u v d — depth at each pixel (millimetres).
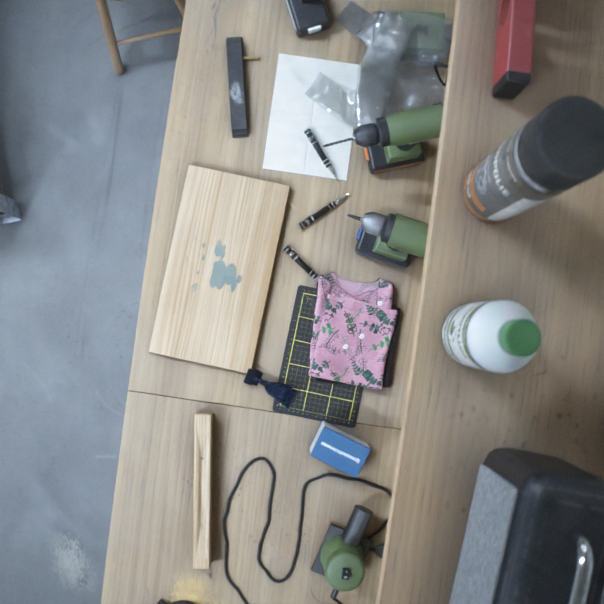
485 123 704
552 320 701
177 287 1619
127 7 2555
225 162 1644
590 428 699
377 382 1606
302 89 1648
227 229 1623
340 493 1631
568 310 701
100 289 2533
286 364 1634
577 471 588
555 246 702
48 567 2511
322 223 1643
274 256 1623
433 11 1656
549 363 700
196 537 1582
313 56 1651
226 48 1630
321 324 1613
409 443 697
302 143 1646
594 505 544
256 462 1631
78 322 2530
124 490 1626
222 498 1628
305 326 1636
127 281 2535
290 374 1633
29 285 2531
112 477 2520
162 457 1629
